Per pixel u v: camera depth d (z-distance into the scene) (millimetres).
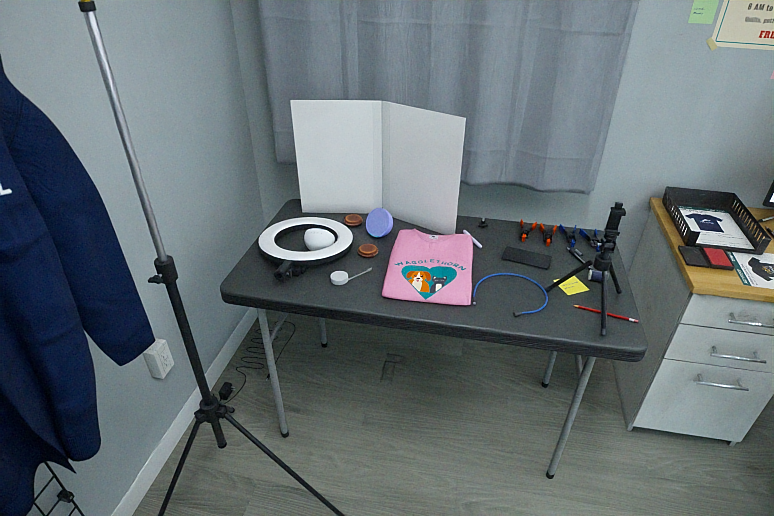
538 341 1305
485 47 1593
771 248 1642
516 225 1764
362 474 1769
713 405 1727
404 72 1721
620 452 1835
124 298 1056
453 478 1755
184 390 1893
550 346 1305
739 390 1665
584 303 1406
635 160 1887
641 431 1910
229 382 2067
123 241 1462
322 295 1438
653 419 1826
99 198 944
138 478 1655
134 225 1501
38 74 1107
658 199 1931
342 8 1652
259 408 2010
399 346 2303
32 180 811
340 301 1416
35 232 766
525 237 1678
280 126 1938
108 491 1517
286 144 1980
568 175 1797
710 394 1702
